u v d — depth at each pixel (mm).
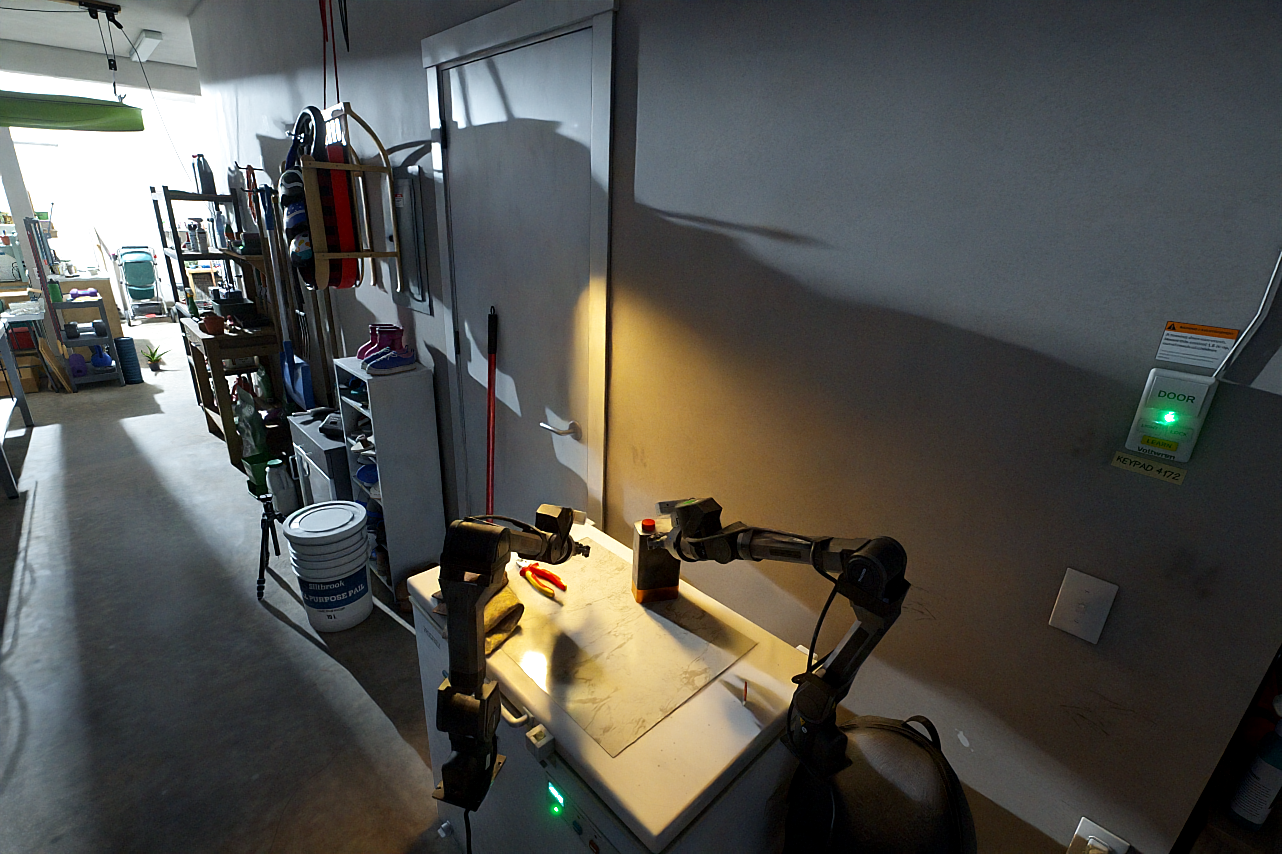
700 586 1598
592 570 1513
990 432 990
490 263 2019
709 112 1255
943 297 998
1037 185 869
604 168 1503
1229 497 787
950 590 1098
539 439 2032
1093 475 896
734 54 1183
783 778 1201
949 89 924
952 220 962
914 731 1064
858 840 1014
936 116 946
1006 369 952
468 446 2446
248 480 3616
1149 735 912
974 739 1124
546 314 1844
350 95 2561
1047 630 990
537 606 1366
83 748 1900
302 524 2398
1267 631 786
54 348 5982
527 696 1112
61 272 6191
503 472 2273
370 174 2581
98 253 7812
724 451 1431
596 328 1662
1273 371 731
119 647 2341
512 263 1921
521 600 1384
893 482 1135
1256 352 739
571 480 1943
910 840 959
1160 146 763
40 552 2930
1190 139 741
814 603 1333
